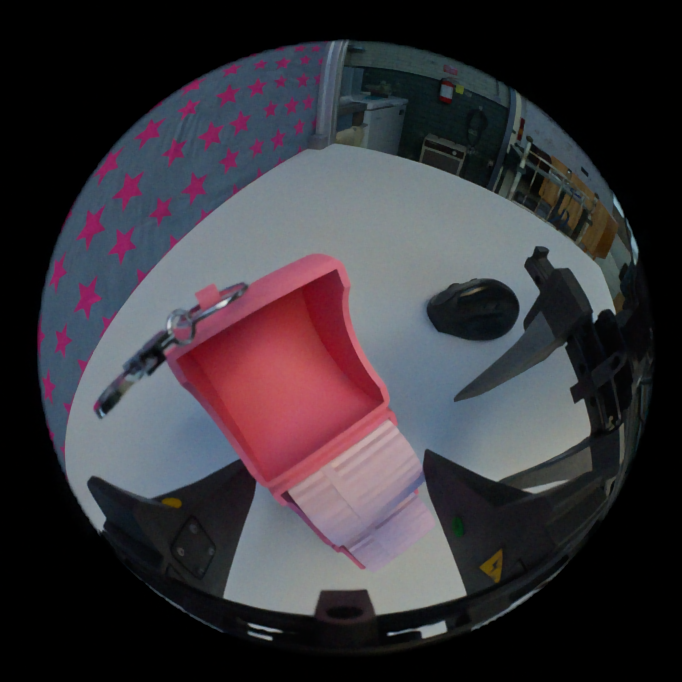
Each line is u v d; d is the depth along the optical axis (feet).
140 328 0.876
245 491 0.318
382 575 0.558
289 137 1.499
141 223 0.837
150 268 1.023
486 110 4.160
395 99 4.188
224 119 0.886
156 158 0.684
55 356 0.504
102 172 0.376
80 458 0.548
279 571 0.544
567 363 0.955
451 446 0.764
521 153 3.952
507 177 9.275
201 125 0.782
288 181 1.448
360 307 0.990
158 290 0.973
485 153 5.571
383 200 1.388
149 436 0.687
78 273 0.569
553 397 0.866
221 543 0.234
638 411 3.719
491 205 1.568
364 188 1.446
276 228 1.192
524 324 0.503
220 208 1.280
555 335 0.339
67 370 0.615
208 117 0.776
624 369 0.257
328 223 1.231
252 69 0.644
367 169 1.607
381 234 1.217
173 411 0.742
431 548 0.603
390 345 0.922
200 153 0.923
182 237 1.147
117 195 0.598
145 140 0.520
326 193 1.383
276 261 1.079
